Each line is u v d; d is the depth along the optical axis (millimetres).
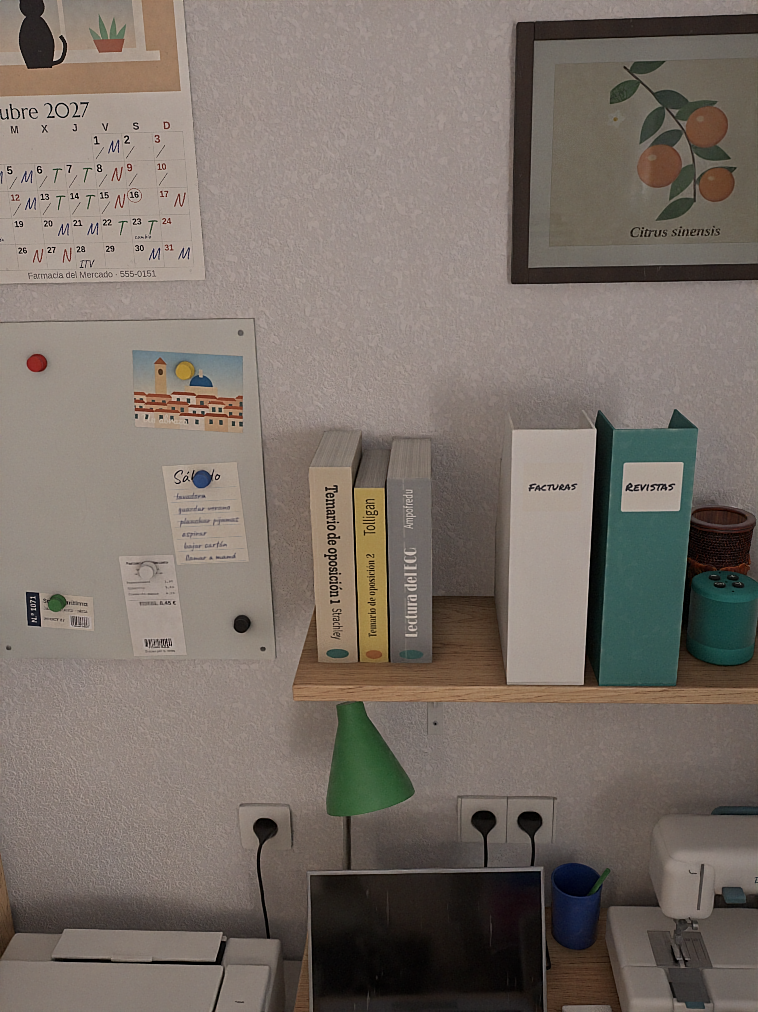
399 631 1164
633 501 1039
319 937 1276
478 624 1274
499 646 1213
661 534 1050
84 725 1470
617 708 1410
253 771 1480
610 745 1431
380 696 1129
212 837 1524
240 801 1499
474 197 1189
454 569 1352
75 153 1192
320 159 1185
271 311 1249
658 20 1096
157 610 1386
